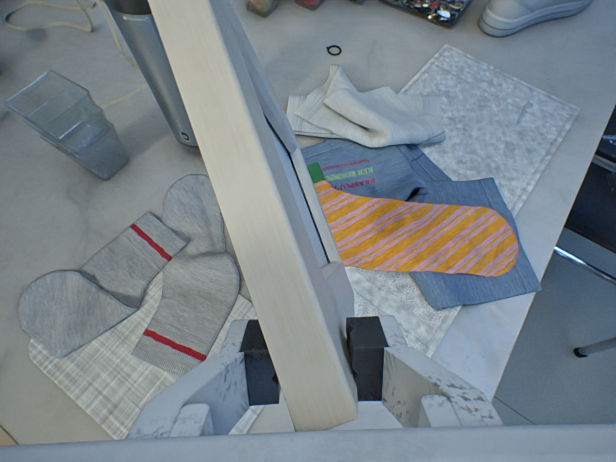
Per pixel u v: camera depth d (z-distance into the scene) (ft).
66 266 1.253
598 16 1.994
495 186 1.433
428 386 0.247
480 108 1.641
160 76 1.078
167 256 1.258
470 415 0.216
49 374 1.093
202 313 1.181
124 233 1.306
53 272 1.235
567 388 3.441
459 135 1.565
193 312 1.182
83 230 1.316
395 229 1.271
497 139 1.562
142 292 1.202
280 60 1.760
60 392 1.078
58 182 1.404
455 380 0.245
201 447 0.173
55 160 1.449
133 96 1.619
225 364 0.268
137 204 1.372
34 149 1.470
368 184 1.401
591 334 3.679
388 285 1.247
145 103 1.603
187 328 1.158
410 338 1.169
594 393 3.431
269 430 1.051
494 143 1.551
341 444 0.173
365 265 1.269
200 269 1.210
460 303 1.170
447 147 1.533
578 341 3.643
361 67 1.758
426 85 1.697
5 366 1.106
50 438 1.026
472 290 1.230
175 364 1.108
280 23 1.885
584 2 1.931
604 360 3.569
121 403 1.064
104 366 1.107
